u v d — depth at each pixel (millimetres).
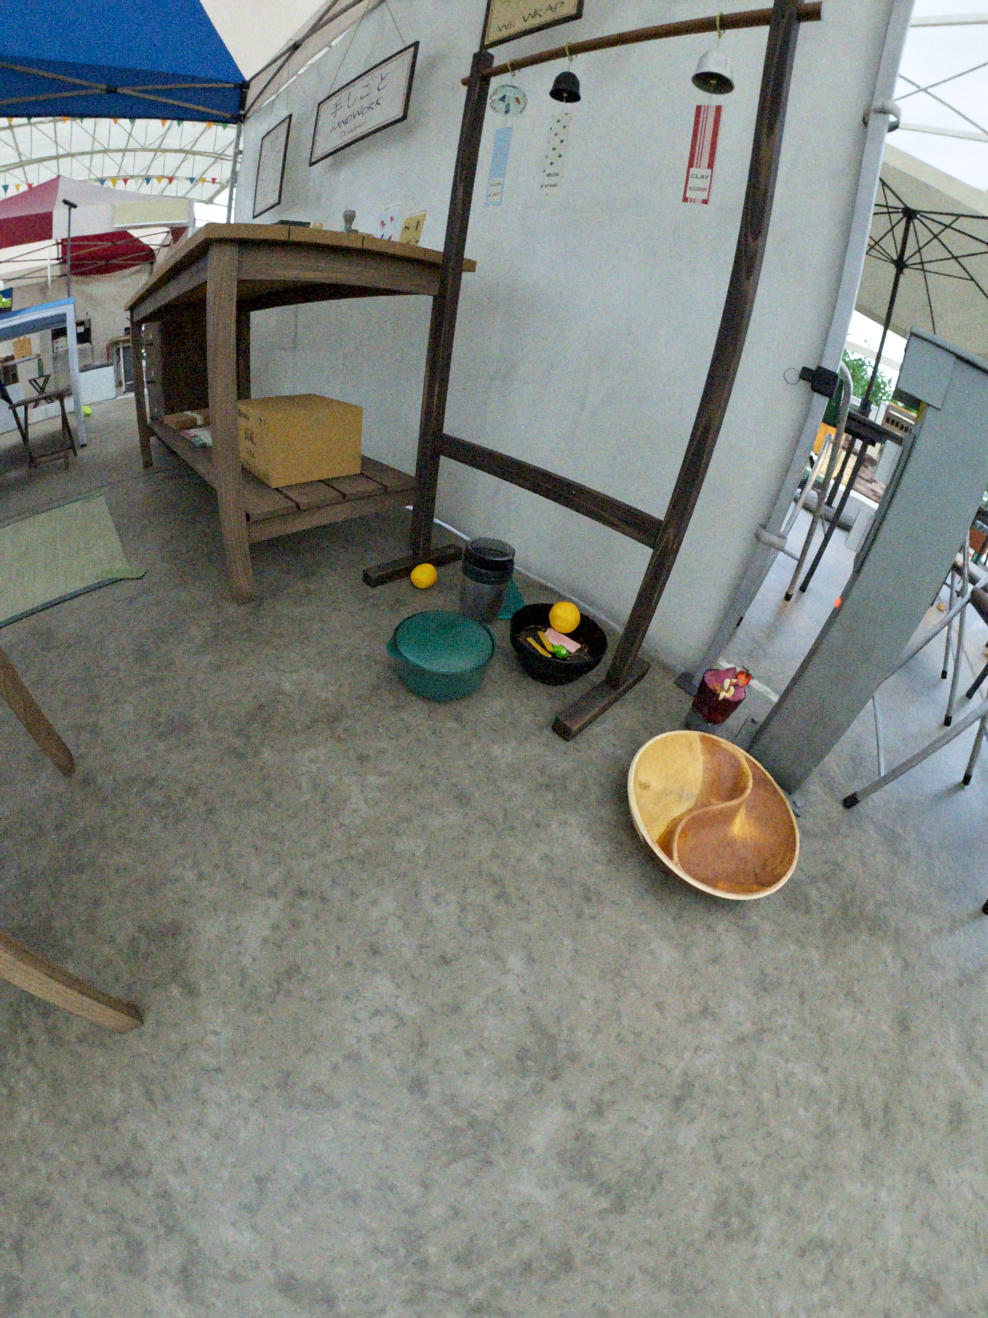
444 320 761
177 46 710
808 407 558
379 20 600
